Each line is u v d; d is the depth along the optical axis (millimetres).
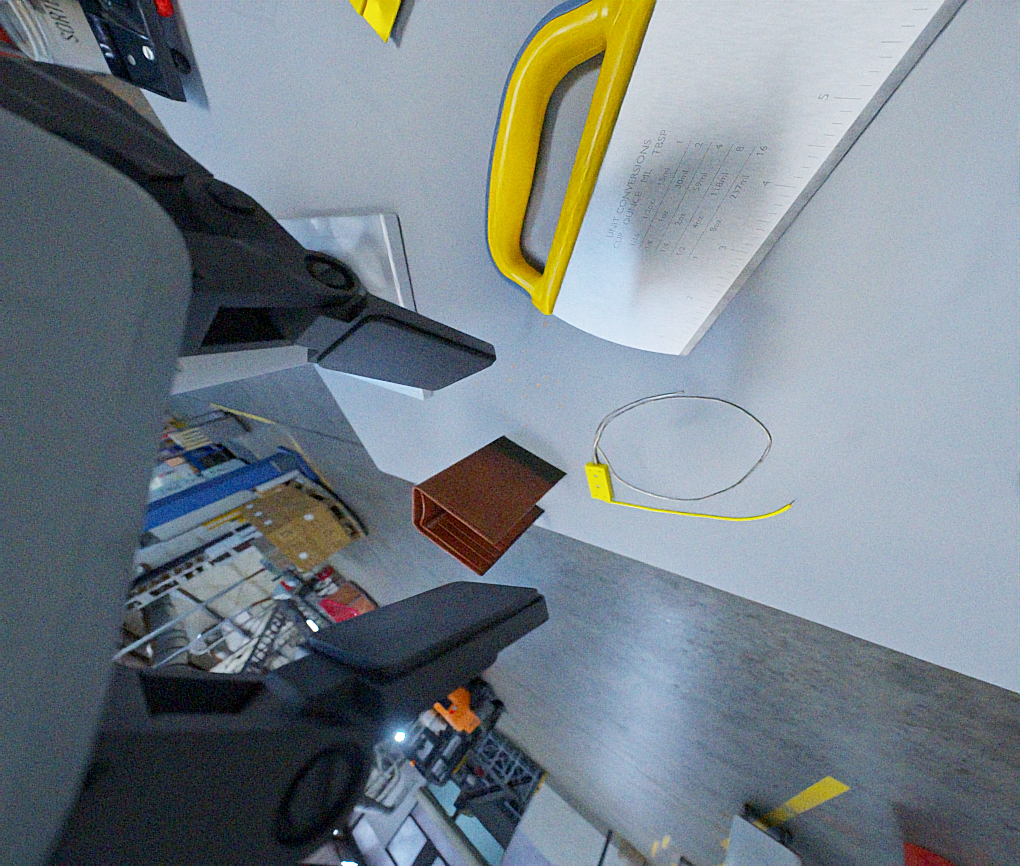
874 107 96
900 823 1542
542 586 2268
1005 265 102
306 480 4601
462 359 88
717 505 217
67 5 1245
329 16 170
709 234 133
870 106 96
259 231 61
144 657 14948
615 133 129
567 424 250
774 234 123
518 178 152
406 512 3046
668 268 147
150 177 53
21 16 1179
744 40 100
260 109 234
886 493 158
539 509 342
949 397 127
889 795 1459
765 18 96
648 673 2142
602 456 250
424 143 182
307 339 72
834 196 113
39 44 1249
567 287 177
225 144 279
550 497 323
